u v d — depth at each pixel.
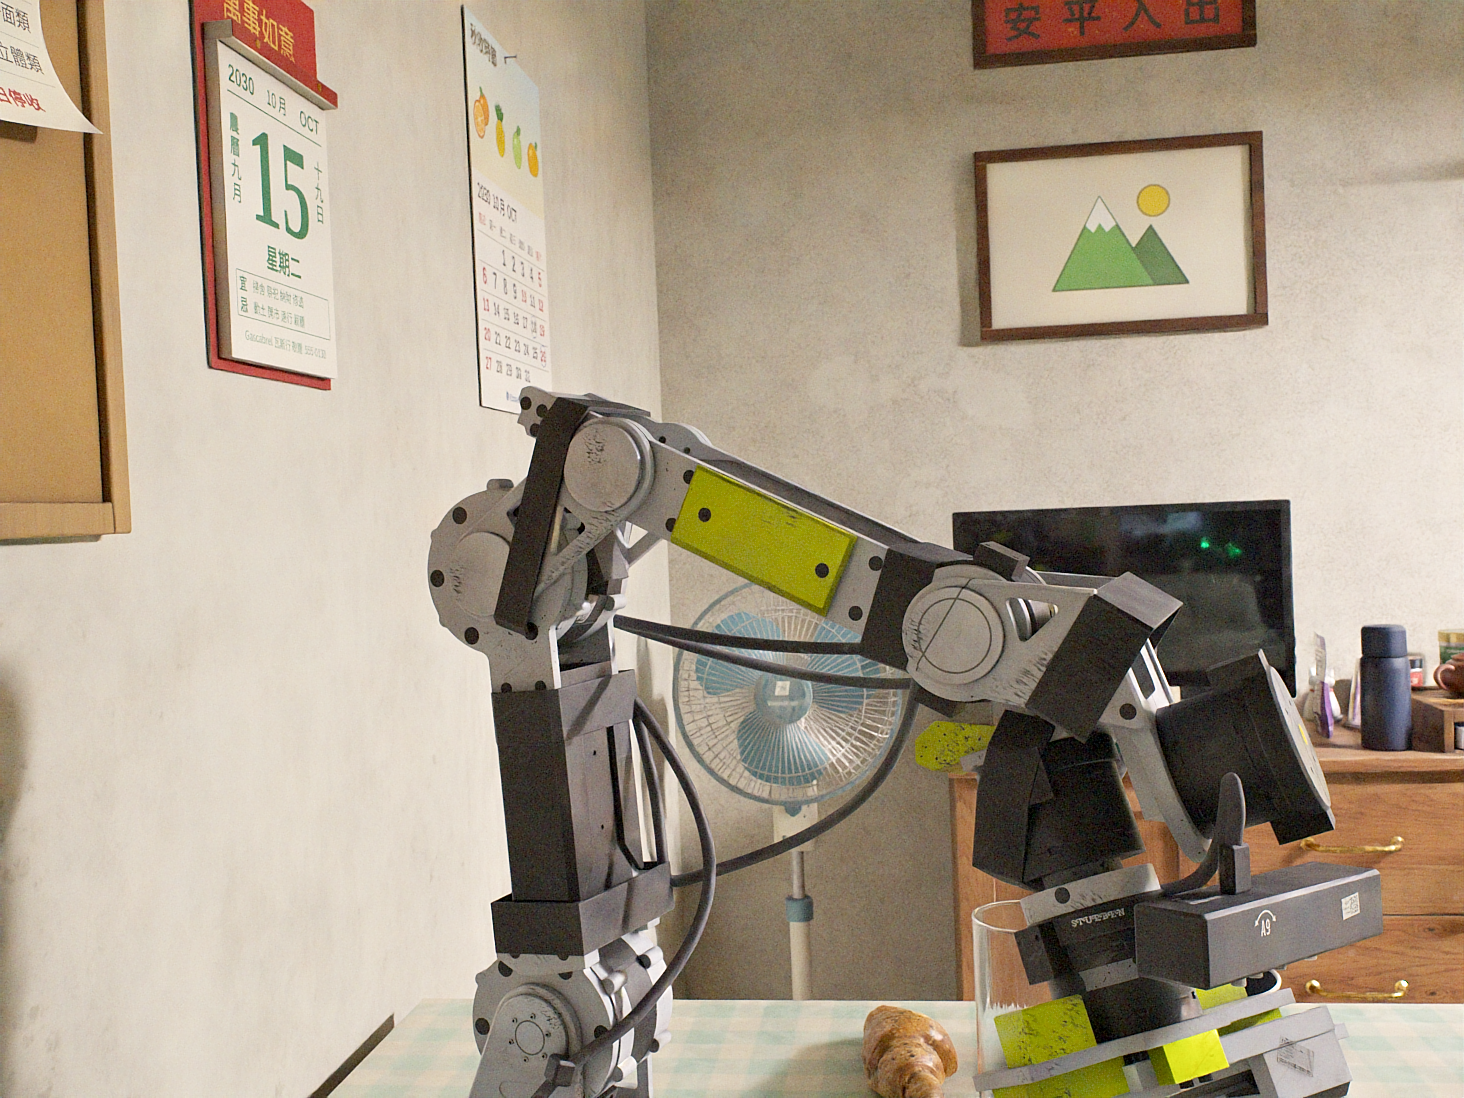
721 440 2.596
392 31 1.273
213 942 0.890
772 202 2.569
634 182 2.426
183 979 0.852
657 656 2.472
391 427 1.233
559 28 1.918
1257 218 2.439
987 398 2.529
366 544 1.166
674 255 2.596
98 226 0.763
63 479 0.731
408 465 1.271
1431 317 2.425
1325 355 2.450
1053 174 2.492
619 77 2.328
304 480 1.051
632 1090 0.736
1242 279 2.455
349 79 1.168
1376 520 2.447
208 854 0.888
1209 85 2.461
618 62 2.325
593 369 2.048
